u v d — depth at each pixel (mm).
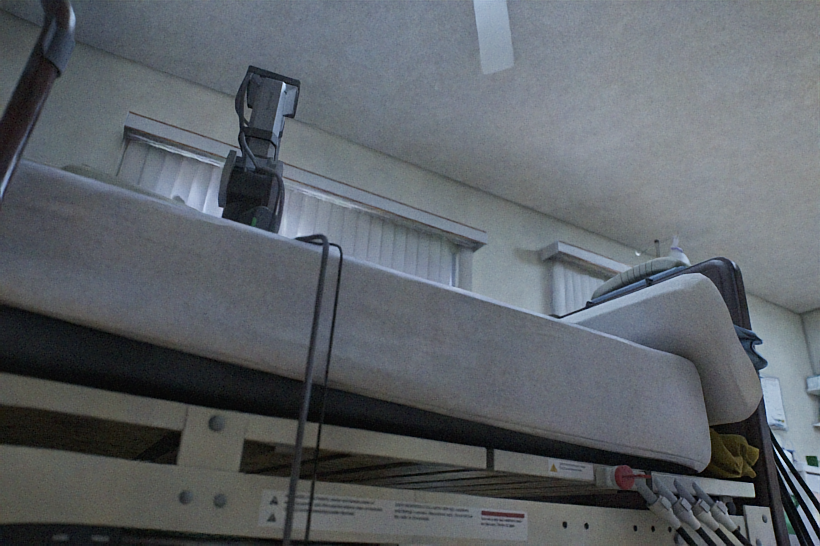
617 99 2855
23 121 486
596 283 3838
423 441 659
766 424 1039
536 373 761
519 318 793
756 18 2335
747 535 916
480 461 692
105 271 522
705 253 4316
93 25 2558
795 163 3219
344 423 638
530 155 3322
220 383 563
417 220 3089
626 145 3188
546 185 3597
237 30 2568
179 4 2435
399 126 3144
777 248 4168
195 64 2777
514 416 710
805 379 4956
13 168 475
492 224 3620
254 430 562
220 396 567
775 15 2319
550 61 2651
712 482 919
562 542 712
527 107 2950
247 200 806
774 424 4381
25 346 482
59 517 451
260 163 868
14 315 483
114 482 480
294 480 520
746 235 4024
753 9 2297
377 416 647
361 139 3268
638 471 799
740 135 3034
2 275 462
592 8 2357
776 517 963
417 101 2952
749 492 966
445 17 2452
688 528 846
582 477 770
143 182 2526
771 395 4566
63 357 497
